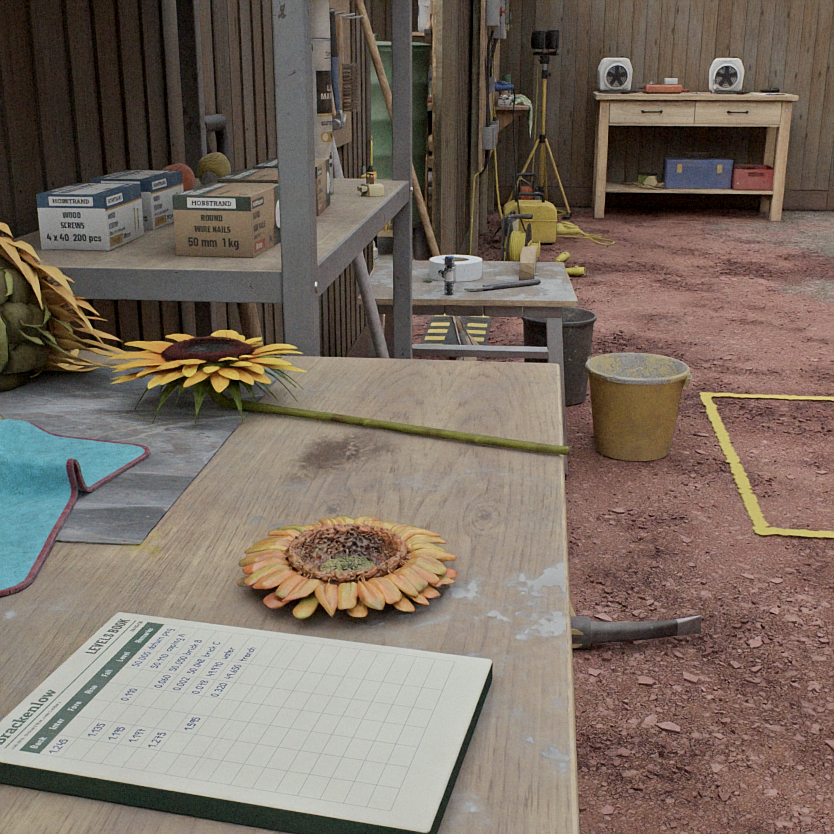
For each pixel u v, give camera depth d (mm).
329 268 1242
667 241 7304
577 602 2503
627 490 3146
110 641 531
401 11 1874
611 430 3350
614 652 2299
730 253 6879
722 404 3911
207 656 518
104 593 605
